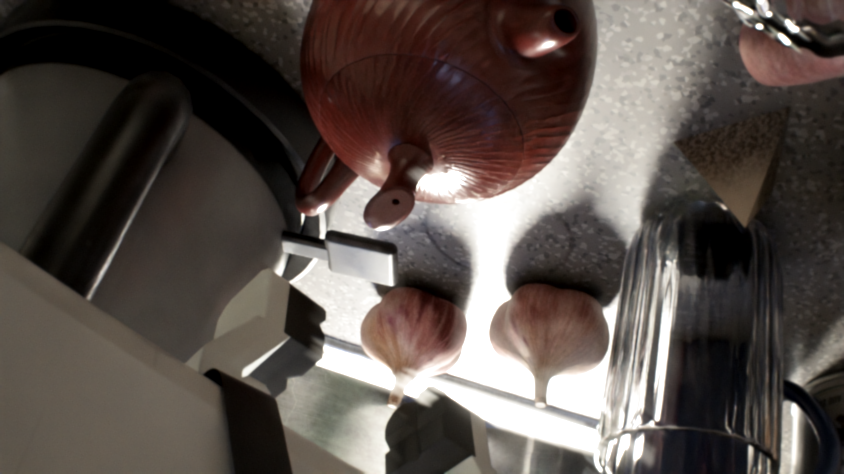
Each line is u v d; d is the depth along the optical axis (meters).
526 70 0.203
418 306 0.403
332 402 0.849
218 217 0.302
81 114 0.283
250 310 0.157
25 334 0.094
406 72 0.201
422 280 0.414
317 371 0.862
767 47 0.207
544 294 0.376
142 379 0.105
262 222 0.323
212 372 0.121
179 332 0.287
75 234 0.201
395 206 0.209
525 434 0.865
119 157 0.215
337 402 0.850
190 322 0.291
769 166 0.281
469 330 0.441
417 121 0.206
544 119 0.212
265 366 0.157
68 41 0.303
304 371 0.158
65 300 0.103
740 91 0.271
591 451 0.773
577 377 0.453
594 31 0.226
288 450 0.118
